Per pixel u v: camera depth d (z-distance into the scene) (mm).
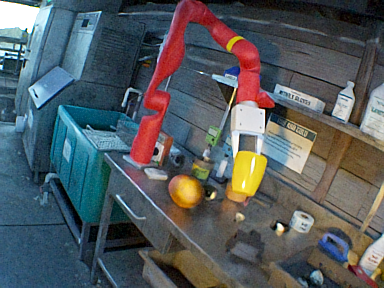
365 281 767
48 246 1662
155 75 1133
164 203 1019
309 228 1126
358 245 1039
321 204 1300
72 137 1741
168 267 1553
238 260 806
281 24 1510
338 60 1254
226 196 1264
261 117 842
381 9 1010
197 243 835
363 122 927
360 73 1157
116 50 2296
